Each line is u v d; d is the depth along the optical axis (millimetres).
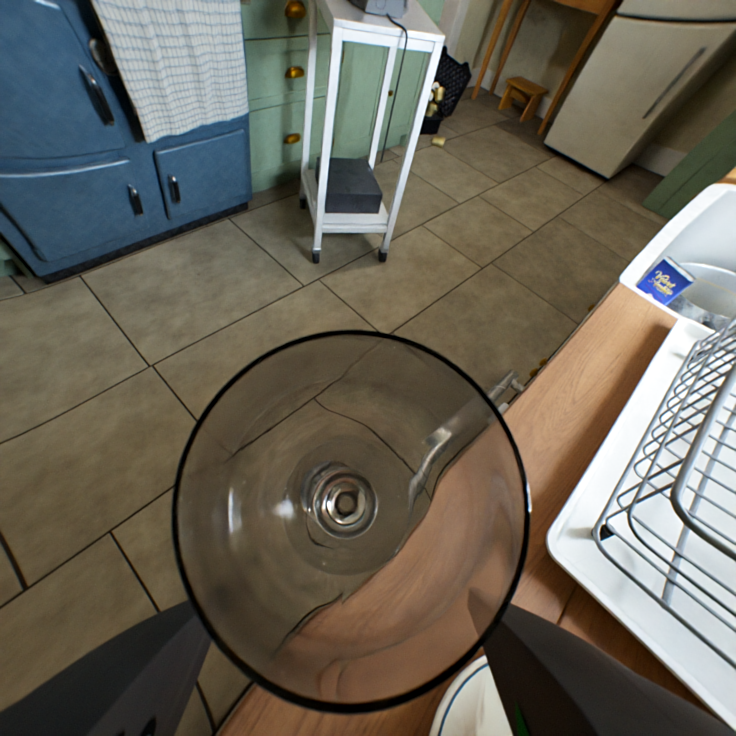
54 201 1363
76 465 1201
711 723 72
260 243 1946
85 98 1262
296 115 1973
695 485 444
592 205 2784
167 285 1689
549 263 2257
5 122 1209
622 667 77
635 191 3046
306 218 2127
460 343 1774
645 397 512
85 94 1258
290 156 2122
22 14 1150
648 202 2871
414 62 2305
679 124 3139
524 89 3348
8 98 1192
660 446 375
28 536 1085
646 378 507
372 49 2032
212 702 949
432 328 1801
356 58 1998
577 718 66
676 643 350
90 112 1285
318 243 1831
